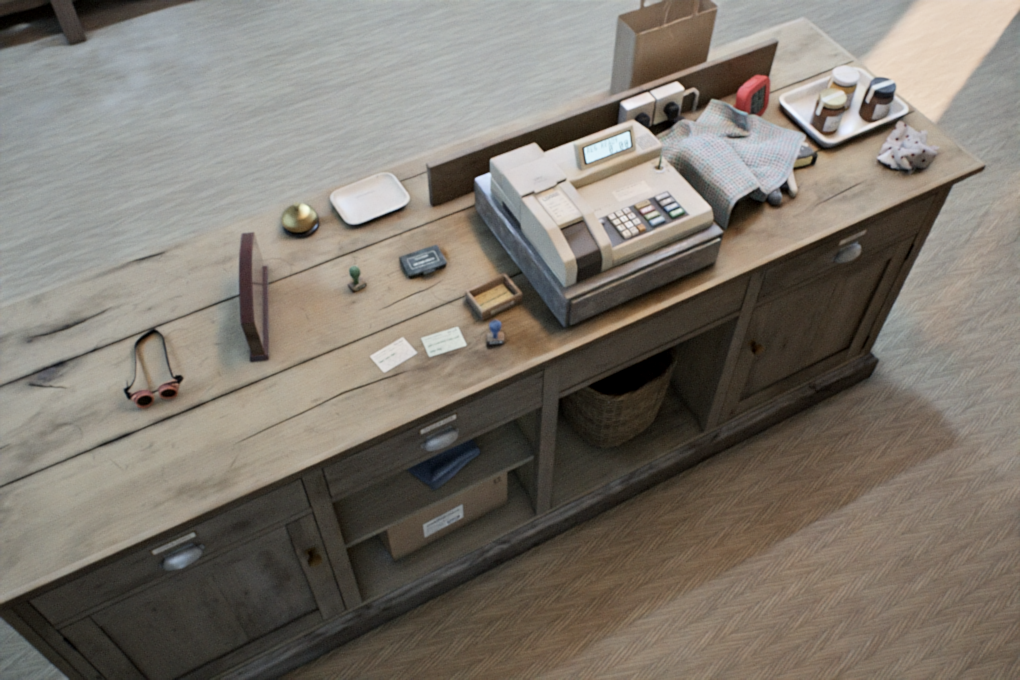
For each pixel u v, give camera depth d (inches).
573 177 85.25
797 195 94.35
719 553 111.10
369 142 152.14
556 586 108.51
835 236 92.22
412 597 104.34
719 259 89.24
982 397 124.39
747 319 98.43
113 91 158.90
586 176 85.59
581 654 103.94
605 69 163.63
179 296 85.93
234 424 78.05
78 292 86.08
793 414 122.13
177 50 165.54
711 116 100.81
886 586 108.91
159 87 159.63
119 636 83.12
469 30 169.74
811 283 99.94
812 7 174.86
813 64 106.56
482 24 170.82
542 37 168.75
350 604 100.36
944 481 117.00
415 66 163.60
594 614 106.62
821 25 171.65
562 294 81.15
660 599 107.72
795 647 104.64
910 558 110.97
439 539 105.98
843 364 121.12
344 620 101.56
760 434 120.72
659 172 87.38
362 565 104.07
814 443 120.02
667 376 106.44
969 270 137.37
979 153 152.04
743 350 103.44
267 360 81.86
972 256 138.98
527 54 165.86
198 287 86.57
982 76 163.53
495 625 105.76
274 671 100.45
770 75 105.34
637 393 103.72
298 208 89.37
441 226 91.37
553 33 169.47
